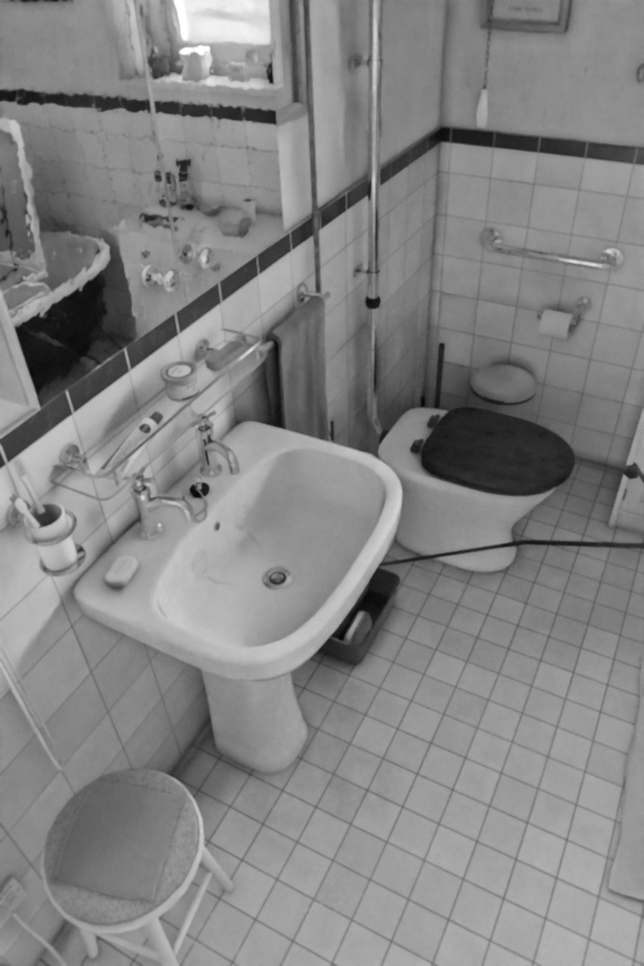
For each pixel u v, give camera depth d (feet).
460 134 7.762
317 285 6.032
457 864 5.606
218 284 4.855
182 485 5.038
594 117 7.089
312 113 5.167
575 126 7.219
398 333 8.406
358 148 6.235
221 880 5.293
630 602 7.591
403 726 6.563
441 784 6.122
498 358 9.200
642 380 8.461
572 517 8.629
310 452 5.346
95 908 4.119
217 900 5.451
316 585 4.881
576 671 6.954
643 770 6.114
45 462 3.881
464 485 7.037
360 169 6.385
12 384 3.087
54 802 4.802
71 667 4.577
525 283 8.438
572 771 6.168
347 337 7.098
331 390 7.105
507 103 7.390
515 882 5.484
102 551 4.543
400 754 6.350
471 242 8.451
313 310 5.670
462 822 5.863
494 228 8.222
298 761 6.328
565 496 8.924
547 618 7.467
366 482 5.209
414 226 7.913
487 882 5.493
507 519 7.366
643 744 6.297
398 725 6.572
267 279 5.433
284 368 5.486
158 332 4.423
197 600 4.760
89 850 4.363
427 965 5.067
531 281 8.389
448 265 8.763
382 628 7.438
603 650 7.132
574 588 7.769
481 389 8.664
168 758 6.135
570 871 5.530
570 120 7.208
